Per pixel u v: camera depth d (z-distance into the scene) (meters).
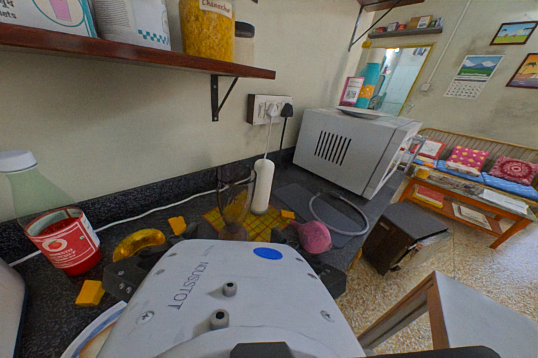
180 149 0.461
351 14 0.702
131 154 0.388
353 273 1.201
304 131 0.696
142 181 0.430
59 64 0.264
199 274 0.076
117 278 0.094
